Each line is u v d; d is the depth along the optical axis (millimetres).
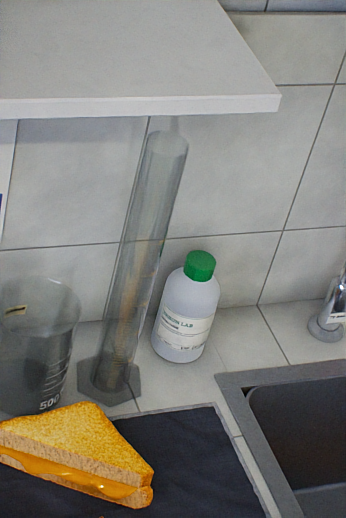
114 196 1201
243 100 916
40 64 886
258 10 1116
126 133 1149
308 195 1301
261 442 1232
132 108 884
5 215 1169
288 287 1400
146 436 1206
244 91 919
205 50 956
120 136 1149
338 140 1258
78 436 1121
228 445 1221
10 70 871
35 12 943
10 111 847
